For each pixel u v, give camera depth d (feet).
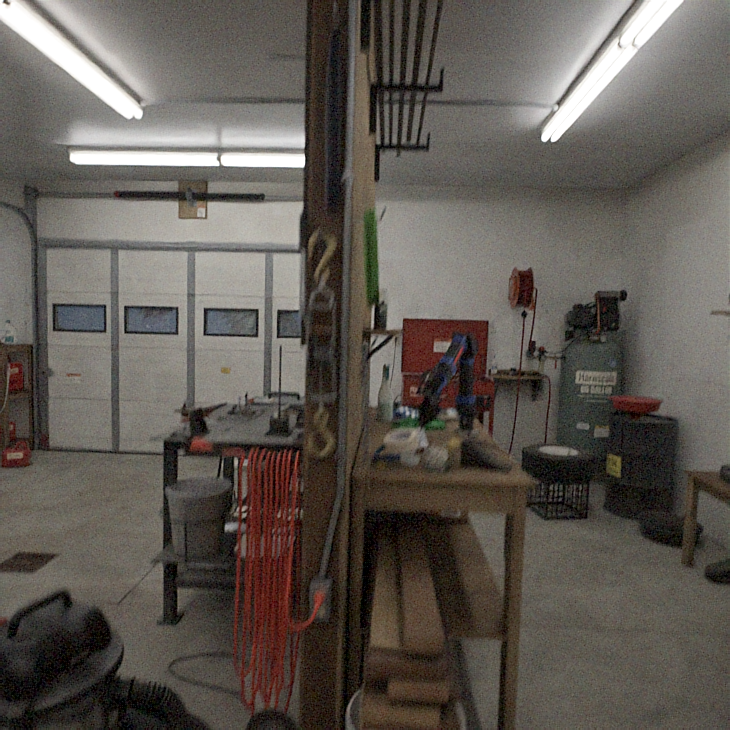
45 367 17.905
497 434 17.523
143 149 14.041
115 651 5.006
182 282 17.491
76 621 4.825
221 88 10.385
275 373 17.557
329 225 4.818
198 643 7.549
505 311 17.231
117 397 17.852
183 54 9.094
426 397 6.879
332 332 4.561
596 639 7.913
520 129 12.095
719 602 9.103
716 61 8.842
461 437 7.581
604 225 16.897
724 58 8.739
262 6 7.648
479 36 8.280
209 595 8.874
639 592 9.377
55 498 13.391
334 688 5.124
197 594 8.896
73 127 12.748
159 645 7.478
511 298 16.541
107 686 4.828
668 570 10.276
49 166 16.129
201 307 17.519
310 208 4.815
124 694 4.864
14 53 9.220
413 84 7.290
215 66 9.492
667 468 12.874
